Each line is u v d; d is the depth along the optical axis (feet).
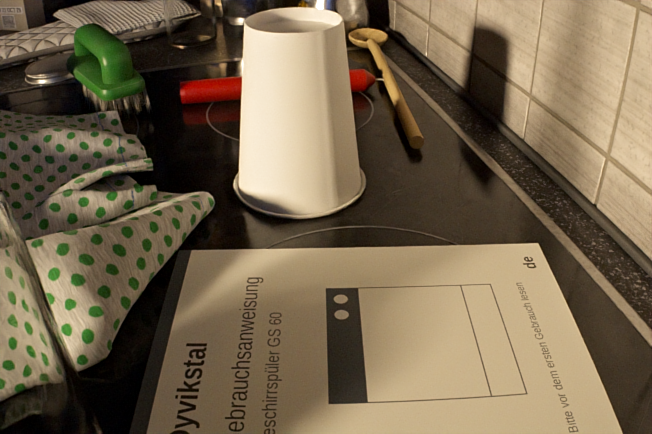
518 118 1.553
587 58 1.218
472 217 1.252
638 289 1.069
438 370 0.884
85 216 1.153
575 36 1.243
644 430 0.786
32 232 1.093
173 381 0.867
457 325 0.962
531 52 1.432
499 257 1.109
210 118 1.668
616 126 1.171
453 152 1.491
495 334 0.943
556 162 1.411
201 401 0.837
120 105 1.693
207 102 1.763
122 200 1.187
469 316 0.979
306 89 1.127
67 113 1.732
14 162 1.315
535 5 1.372
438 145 1.522
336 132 1.199
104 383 0.881
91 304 0.906
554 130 1.396
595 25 1.167
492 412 0.814
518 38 1.478
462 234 1.202
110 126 1.578
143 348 0.946
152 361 0.899
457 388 0.853
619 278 1.097
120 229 0.997
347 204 1.274
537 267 1.082
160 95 1.820
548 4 1.316
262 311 0.995
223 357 0.909
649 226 1.111
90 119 1.573
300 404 0.834
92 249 0.947
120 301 0.941
